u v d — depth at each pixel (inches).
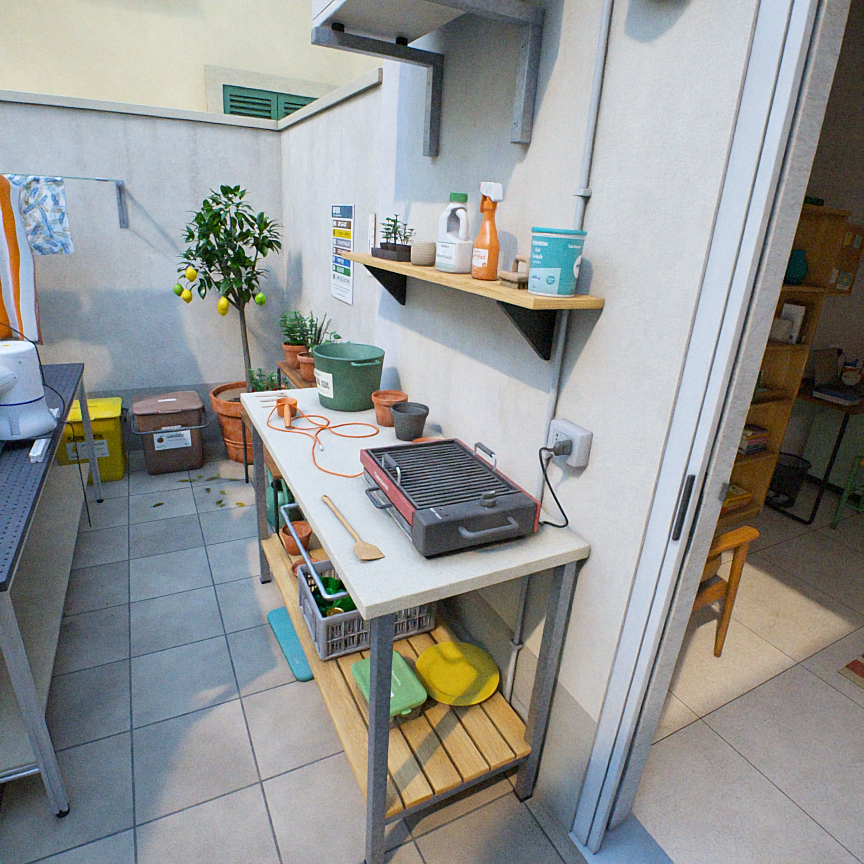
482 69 56.45
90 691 70.20
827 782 64.45
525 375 55.94
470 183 60.90
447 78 62.63
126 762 61.45
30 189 104.49
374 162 83.61
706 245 36.47
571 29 44.81
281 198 136.59
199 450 131.67
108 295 126.28
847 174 120.13
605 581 48.77
